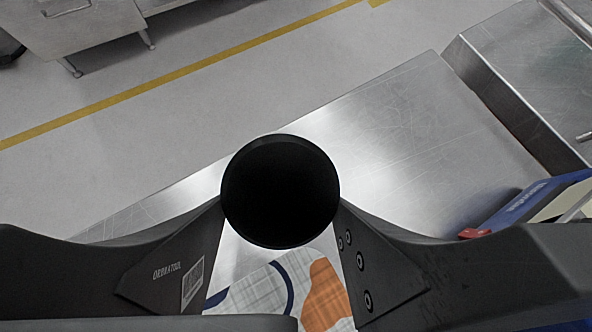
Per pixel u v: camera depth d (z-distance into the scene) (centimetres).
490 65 32.0
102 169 107.9
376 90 29.1
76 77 120.4
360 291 10.2
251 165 12.0
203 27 137.0
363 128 27.3
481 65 32.7
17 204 100.6
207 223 11.2
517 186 26.8
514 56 32.8
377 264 8.5
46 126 111.6
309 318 20.9
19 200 101.1
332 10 149.7
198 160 113.0
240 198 12.3
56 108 114.7
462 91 30.2
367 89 29.0
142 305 6.3
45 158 107.2
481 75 33.3
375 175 25.7
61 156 108.1
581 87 32.1
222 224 13.8
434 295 5.7
